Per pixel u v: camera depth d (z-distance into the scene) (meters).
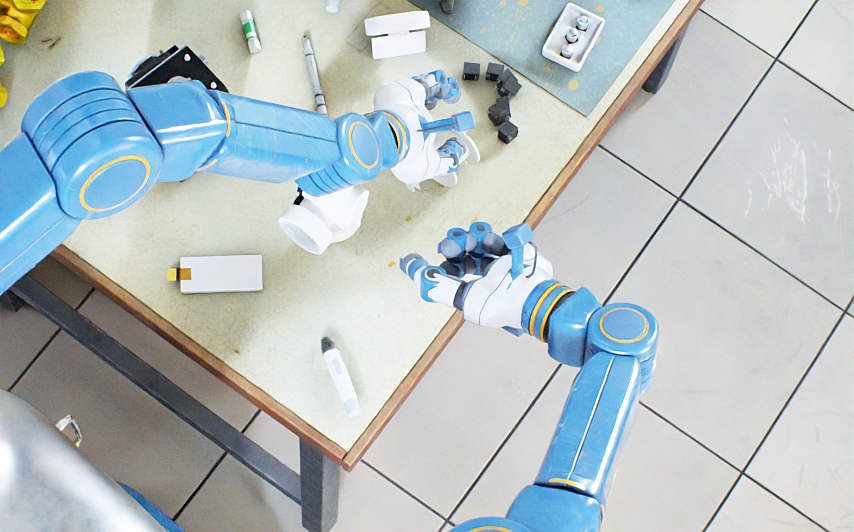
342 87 1.940
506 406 2.621
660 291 2.709
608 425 1.482
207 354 1.810
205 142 1.410
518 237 1.590
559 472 1.439
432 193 1.896
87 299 2.650
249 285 1.834
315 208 1.754
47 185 1.337
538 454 2.595
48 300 2.487
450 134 1.864
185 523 2.523
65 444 1.610
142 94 1.396
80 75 1.358
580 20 1.969
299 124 1.528
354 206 1.761
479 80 1.954
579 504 1.410
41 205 1.340
